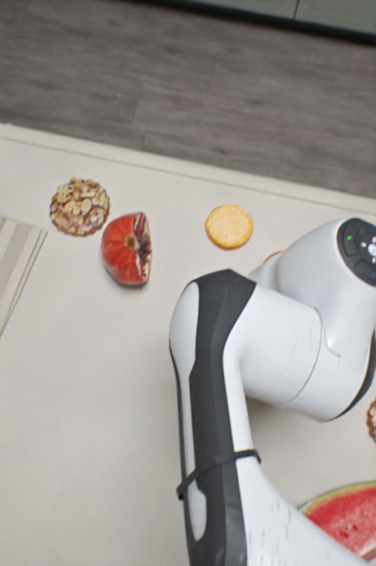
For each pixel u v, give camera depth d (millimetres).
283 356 382
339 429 673
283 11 1626
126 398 684
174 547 628
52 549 627
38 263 741
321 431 672
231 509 274
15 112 1658
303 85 1700
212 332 361
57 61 1721
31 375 691
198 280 404
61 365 696
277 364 382
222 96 1684
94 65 1717
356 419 677
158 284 732
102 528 634
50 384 688
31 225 747
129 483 650
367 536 554
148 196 776
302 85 1700
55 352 701
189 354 371
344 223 405
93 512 639
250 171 1599
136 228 674
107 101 1674
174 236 755
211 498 283
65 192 758
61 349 703
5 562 623
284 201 777
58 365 696
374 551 570
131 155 803
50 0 1801
